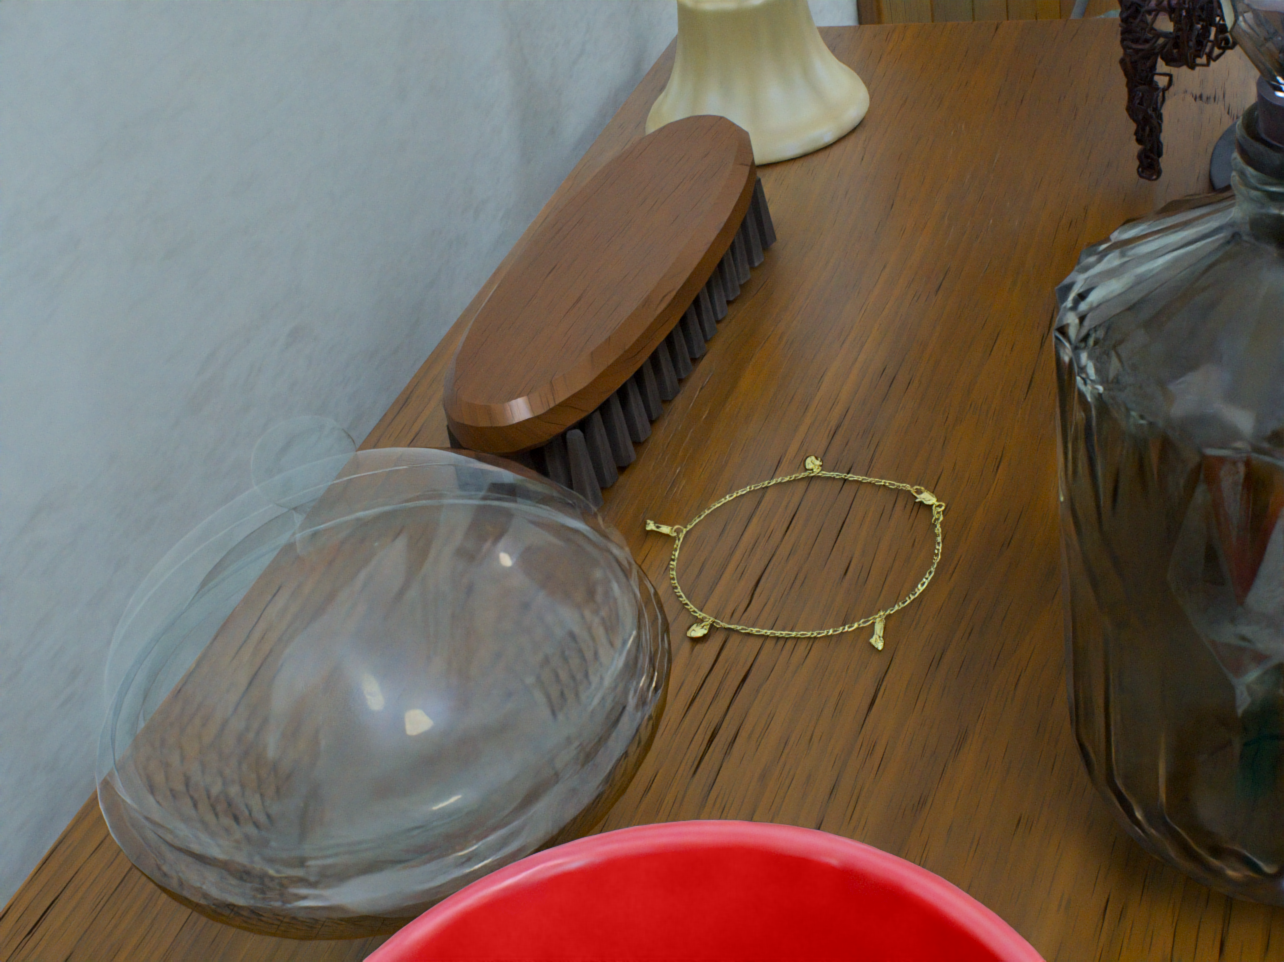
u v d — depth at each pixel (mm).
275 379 484
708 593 416
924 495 428
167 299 437
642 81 673
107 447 420
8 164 382
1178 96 580
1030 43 636
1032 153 567
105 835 387
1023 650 381
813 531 428
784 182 582
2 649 391
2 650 391
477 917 227
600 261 478
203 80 444
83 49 402
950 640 388
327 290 506
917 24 669
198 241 447
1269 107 246
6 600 391
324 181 500
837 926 225
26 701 400
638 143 535
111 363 419
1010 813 345
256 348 475
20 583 395
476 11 578
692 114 604
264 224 474
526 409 428
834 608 404
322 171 499
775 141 593
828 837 224
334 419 514
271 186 476
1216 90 579
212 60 447
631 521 445
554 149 643
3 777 394
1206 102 573
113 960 357
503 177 606
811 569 417
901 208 553
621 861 230
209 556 461
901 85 627
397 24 532
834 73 608
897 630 394
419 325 558
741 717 380
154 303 432
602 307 457
